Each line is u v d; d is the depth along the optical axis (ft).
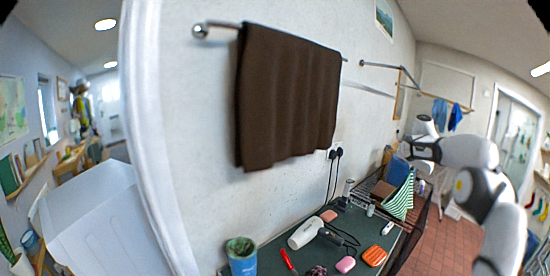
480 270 0.615
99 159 10.780
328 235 2.659
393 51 3.764
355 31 2.335
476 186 0.736
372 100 3.700
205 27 0.997
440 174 6.330
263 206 2.506
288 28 1.585
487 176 0.709
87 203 1.908
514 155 5.254
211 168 1.746
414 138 1.836
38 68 1.970
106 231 2.054
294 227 3.078
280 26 1.516
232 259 1.917
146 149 1.214
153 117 1.144
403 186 2.719
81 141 6.465
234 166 1.926
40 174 2.917
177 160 1.475
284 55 1.401
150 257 2.950
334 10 1.842
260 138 1.578
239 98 1.458
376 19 2.619
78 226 1.605
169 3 0.805
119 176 2.632
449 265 4.274
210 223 1.996
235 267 1.979
